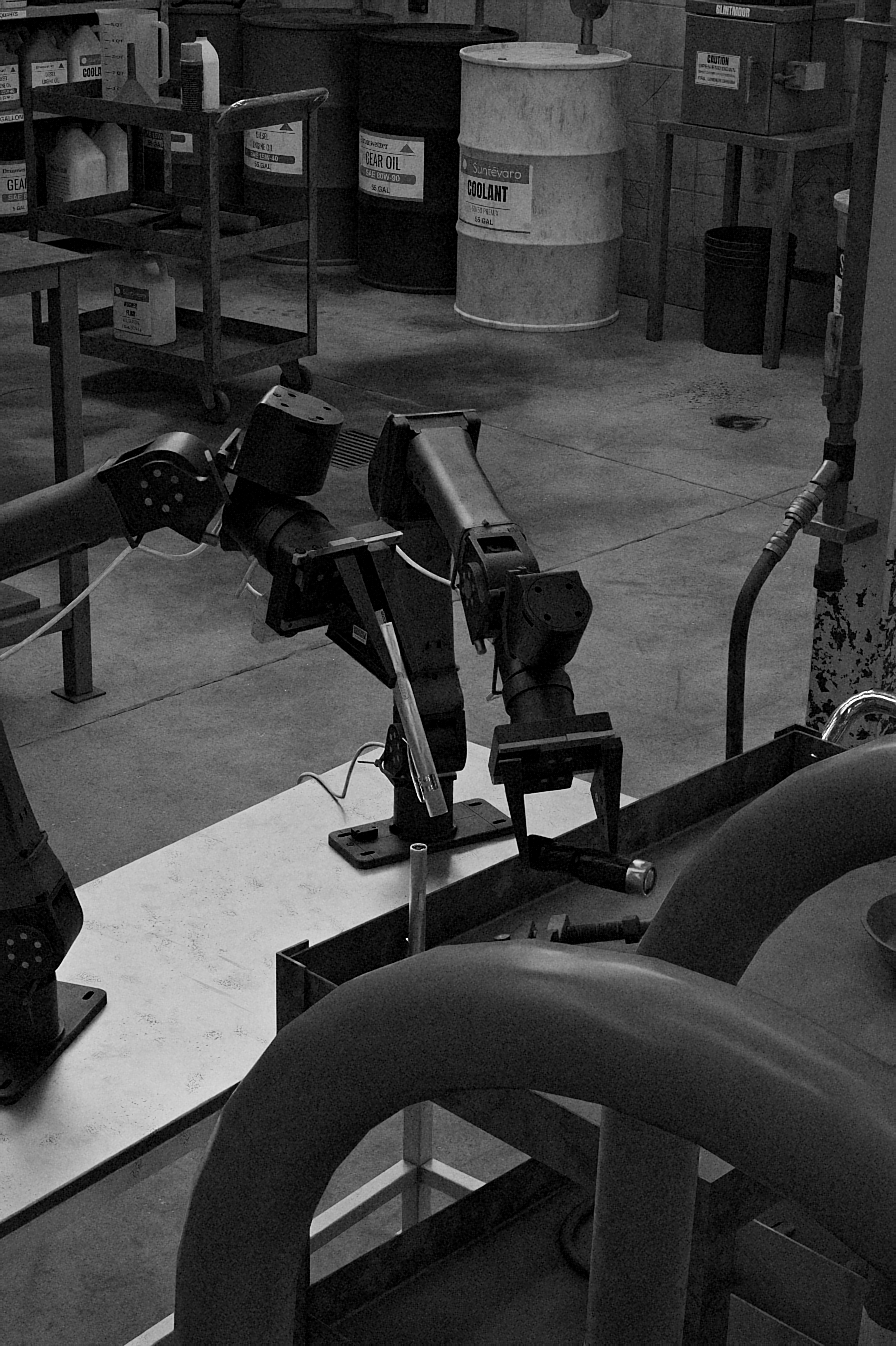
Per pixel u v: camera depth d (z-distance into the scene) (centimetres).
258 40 842.4
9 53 832.9
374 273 830.6
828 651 267.8
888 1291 159.0
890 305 249.8
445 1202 311.1
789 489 615.5
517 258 766.1
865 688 265.4
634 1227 129.7
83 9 840.4
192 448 176.6
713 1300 167.7
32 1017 195.3
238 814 242.8
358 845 234.3
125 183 886.1
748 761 234.7
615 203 772.8
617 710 471.4
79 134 871.2
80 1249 299.7
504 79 746.9
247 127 638.8
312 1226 271.5
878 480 256.7
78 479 178.2
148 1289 292.3
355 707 470.1
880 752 110.2
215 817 420.8
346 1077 92.6
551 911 213.2
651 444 651.7
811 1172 75.7
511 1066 85.3
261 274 848.8
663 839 227.5
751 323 746.3
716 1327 169.1
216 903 224.1
